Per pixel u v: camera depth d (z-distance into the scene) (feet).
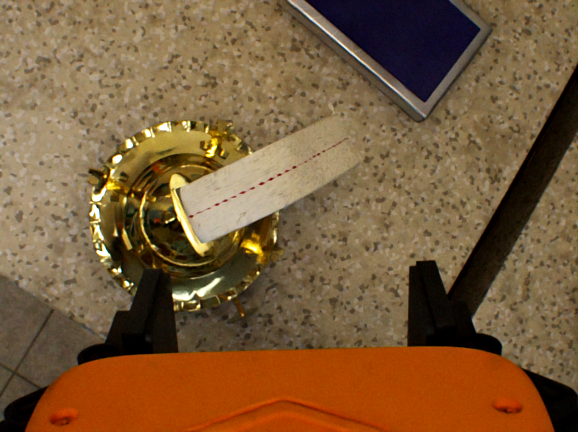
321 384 0.555
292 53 1.381
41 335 4.163
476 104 1.448
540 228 1.472
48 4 1.299
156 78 1.334
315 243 1.386
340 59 1.397
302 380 0.560
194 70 1.347
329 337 1.390
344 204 1.397
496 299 1.453
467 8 1.404
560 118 1.587
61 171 1.302
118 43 1.322
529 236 1.467
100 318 1.313
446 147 1.435
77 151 1.307
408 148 1.421
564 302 1.481
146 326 0.723
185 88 1.344
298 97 1.382
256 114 1.367
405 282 1.418
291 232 1.378
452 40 1.392
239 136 1.361
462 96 1.442
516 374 0.566
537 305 1.470
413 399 0.538
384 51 1.367
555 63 1.481
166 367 0.581
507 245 1.484
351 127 1.400
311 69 1.387
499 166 1.456
